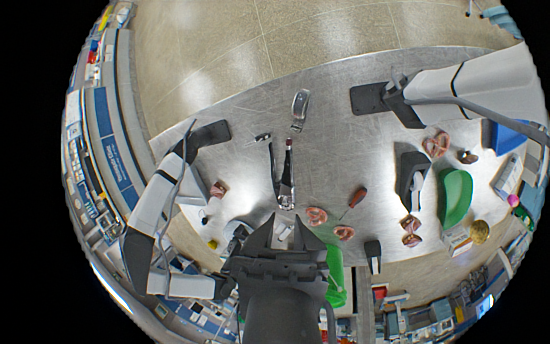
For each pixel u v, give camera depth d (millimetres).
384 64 282
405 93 162
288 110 359
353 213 425
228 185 485
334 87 321
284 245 542
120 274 1184
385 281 1882
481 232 289
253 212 505
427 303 2264
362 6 843
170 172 265
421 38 829
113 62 950
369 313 786
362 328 670
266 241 117
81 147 1102
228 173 465
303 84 331
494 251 1294
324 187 412
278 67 1133
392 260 478
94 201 1329
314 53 1048
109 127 1048
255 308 68
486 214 330
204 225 581
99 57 643
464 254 1434
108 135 1031
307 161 395
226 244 647
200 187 485
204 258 2878
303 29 994
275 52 1094
